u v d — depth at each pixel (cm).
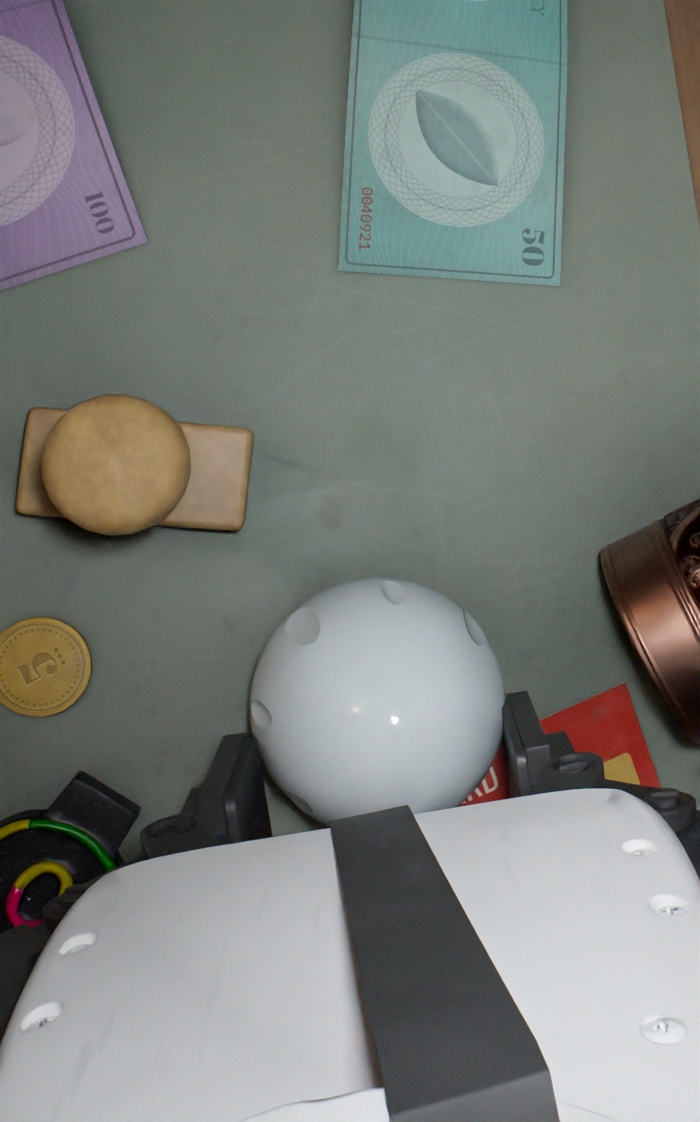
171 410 26.6
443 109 30.0
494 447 30.0
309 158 28.8
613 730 30.3
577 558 30.6
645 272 32.5
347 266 28.8
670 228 33.0
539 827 16.5
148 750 25.4
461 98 30.3
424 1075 8.5
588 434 31.2
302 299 28.3
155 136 27.1
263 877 15.1
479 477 29.7
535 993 11.8
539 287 31.1
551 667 29.9
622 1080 10.3
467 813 17.5
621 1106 9.9
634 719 30.6
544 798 18.0
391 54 29.5
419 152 29.7
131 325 26.4
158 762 25.4
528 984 11.9
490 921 13.4
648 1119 9.8
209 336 27.2
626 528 31.3
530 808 17.5
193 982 12.2
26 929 16.5
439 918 12.3
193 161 27.5
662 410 32.2
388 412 28.9
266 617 27.0
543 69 31.3
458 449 29.6
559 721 29.7
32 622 24.5
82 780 24.0
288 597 27.3
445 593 28.9
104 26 26.8
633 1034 11.1
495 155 30.6
